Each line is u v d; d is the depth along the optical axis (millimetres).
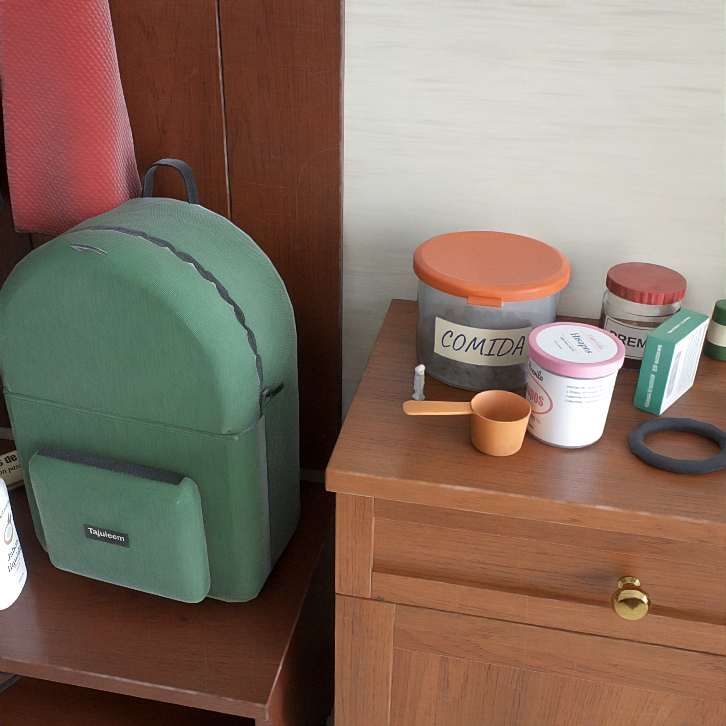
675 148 885
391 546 791
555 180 926
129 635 948
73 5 830
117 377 860
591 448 763
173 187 1002
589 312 994
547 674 833
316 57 896
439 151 935
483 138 919
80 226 865
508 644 813
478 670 849
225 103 940
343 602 828
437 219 974
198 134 963
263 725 915
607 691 828
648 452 739
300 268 1021
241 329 835
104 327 833
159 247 818
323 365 1083
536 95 886
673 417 788
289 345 934
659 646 778
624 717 841
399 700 894
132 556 925
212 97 939
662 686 800
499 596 785
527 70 876
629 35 841
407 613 819
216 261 851
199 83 934
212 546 937
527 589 784
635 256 950
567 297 990
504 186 940
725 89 848
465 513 745
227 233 894
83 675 904
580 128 894
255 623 967
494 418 782
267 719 881
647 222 929
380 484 725
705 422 782
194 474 893
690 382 853
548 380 735
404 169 953
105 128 880
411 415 805
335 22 875
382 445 761
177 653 927
